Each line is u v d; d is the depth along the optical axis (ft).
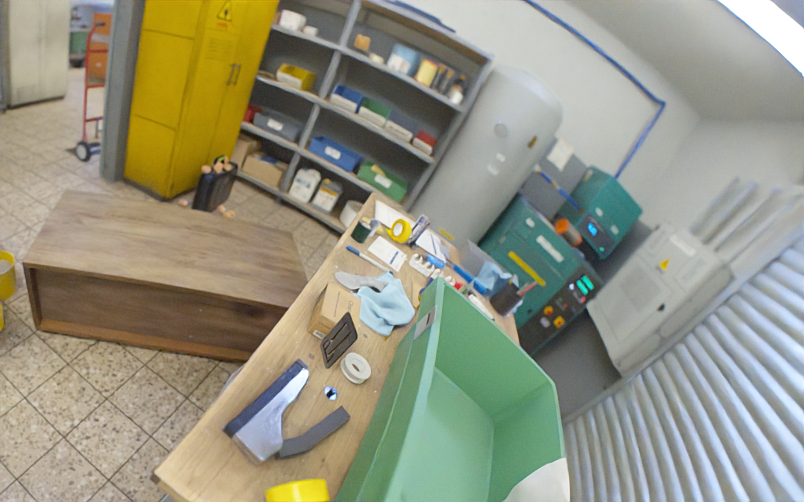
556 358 5.080
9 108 11.553
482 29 3.787
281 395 1.474
